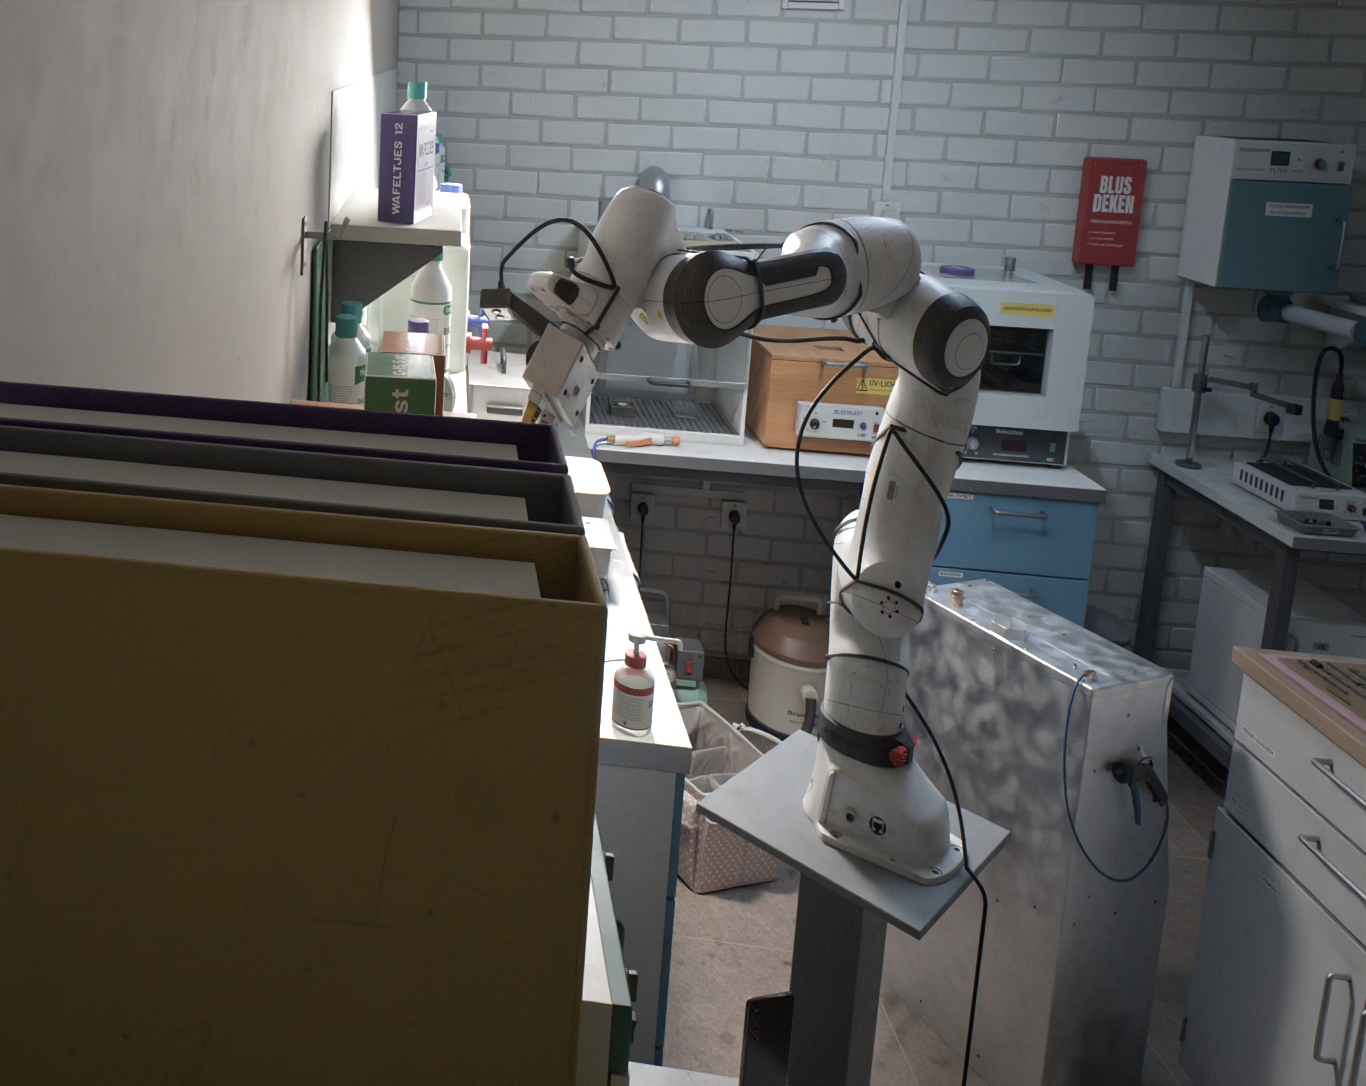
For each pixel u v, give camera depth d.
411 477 0.381
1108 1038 2.529
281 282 1.400
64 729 0.311
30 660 0.310
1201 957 2.496
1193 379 3.778
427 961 0.306
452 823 0.300
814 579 4.173
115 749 0.310
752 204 4.024
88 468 0.385
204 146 0.923
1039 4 3.802
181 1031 0.319
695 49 3.980
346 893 0.307
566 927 0.299
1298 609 3.468
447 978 0.306
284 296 1.432
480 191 4.157
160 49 0.770
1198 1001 2.499
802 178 3.987
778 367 3.573
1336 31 3.687
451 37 4.097
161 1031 0.320
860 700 1.735
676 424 3.730
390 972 0.308
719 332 1.433
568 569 0.328
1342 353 3.814
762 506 4.162
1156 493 3.920
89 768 0.312
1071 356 3.431
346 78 2.157
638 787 1.985
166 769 0.309
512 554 0.330
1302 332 3.822
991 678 2.571
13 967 0.324
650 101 4.025
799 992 1.850
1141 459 3.951
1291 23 3.703
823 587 4.172
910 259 1.569
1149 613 3.947
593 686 0.289
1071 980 2.462
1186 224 3.807
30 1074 0.328
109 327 0.679
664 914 2.011
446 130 4.144
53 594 0.306
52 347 0.580
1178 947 3.030
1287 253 3.599
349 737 0.300
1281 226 3.591
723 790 1.867
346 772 0.302
